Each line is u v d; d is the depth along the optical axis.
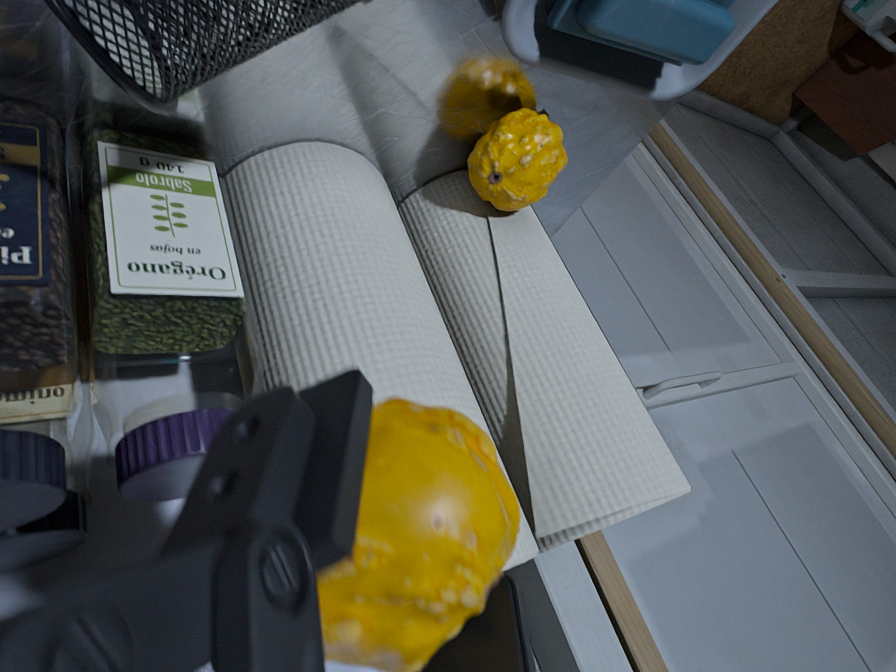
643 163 1.291
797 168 2.112
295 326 0.273
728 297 1.112
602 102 0.399
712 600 0.601
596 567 0.452
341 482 0.074
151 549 0.294
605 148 0.450
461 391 0.285
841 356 1.029
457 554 0.097
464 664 0.122
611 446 0.308
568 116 0.399
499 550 0.109
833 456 0.943
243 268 0.302
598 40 0.320
